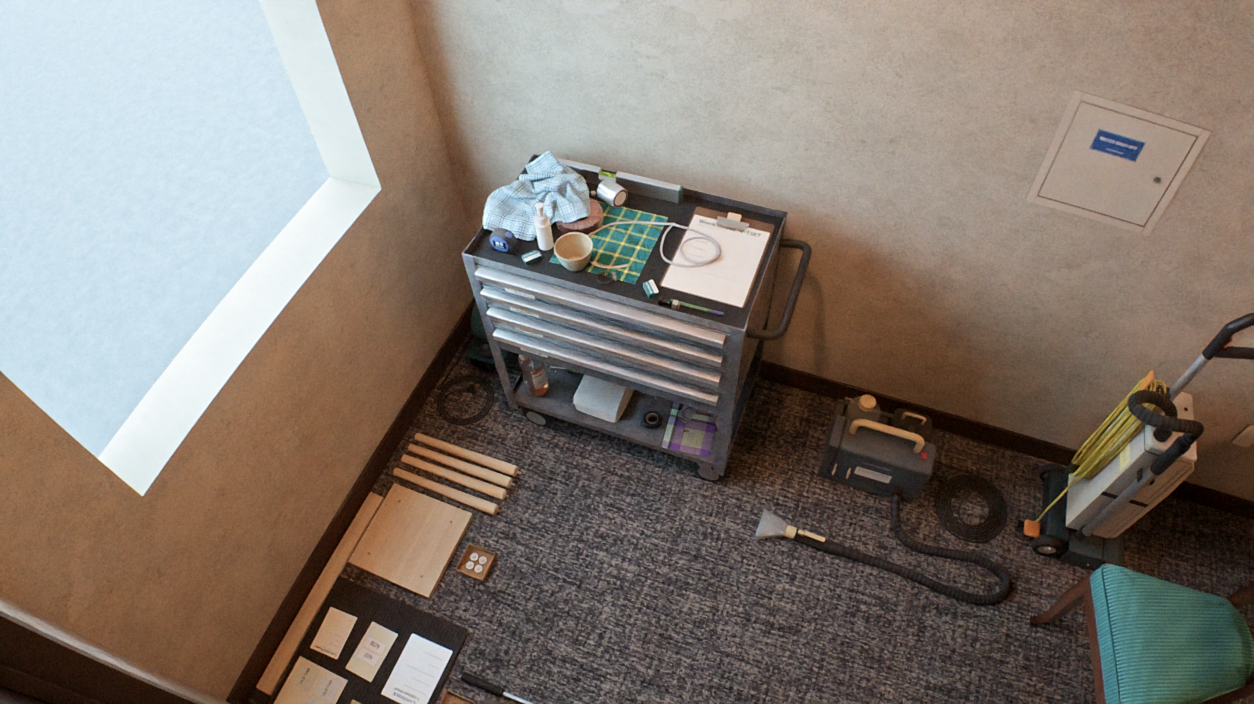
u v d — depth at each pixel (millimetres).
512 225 2012
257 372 1856
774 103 1859
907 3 1521
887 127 1788
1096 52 1424
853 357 2524
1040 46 1470
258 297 1916
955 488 2487
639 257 1960
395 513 2472
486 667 2180
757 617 2256
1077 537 2175
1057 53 1465
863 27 1606
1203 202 1569
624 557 2390
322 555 2346
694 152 2085
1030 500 2452
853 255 2164
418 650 2199
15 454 1207
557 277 1926
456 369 2860
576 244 1944
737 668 2162
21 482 1230
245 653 2064
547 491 2540
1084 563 2256
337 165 2150
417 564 2360
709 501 2502
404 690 2124
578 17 1864
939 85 1644
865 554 2340
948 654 2152
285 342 1936
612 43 1892
